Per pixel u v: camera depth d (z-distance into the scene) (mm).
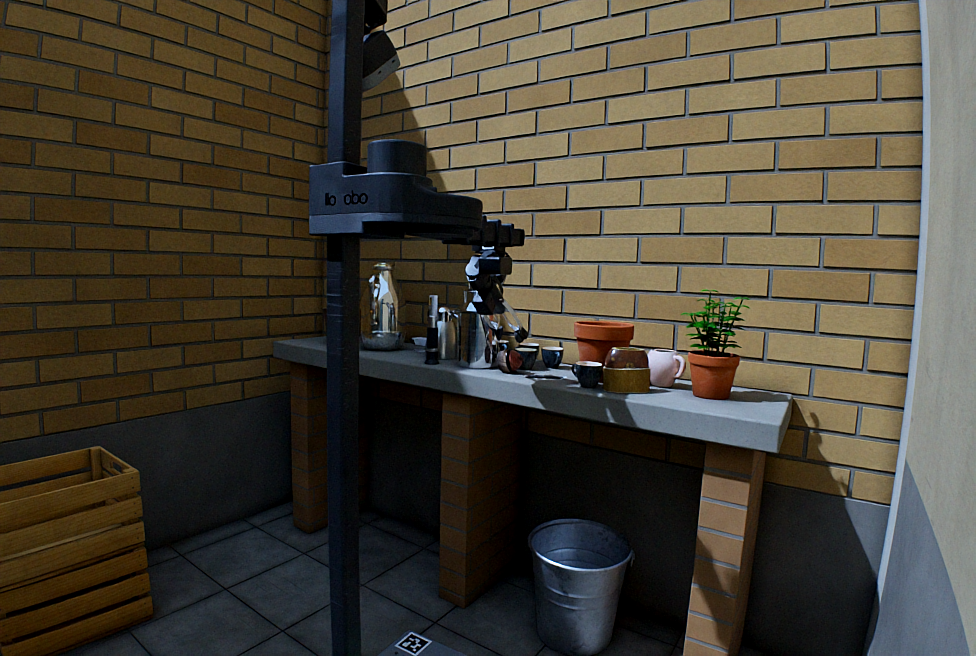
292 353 1855
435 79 1845
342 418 792
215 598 1501
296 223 2138
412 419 2009
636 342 1495
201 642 1303
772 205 1276
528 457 1724
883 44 1100
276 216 2062
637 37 1436
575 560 1541
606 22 1480
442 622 1467
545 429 1682
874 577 1178
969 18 602
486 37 1715
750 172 1300
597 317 1561
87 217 1498
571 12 1538
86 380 1534
